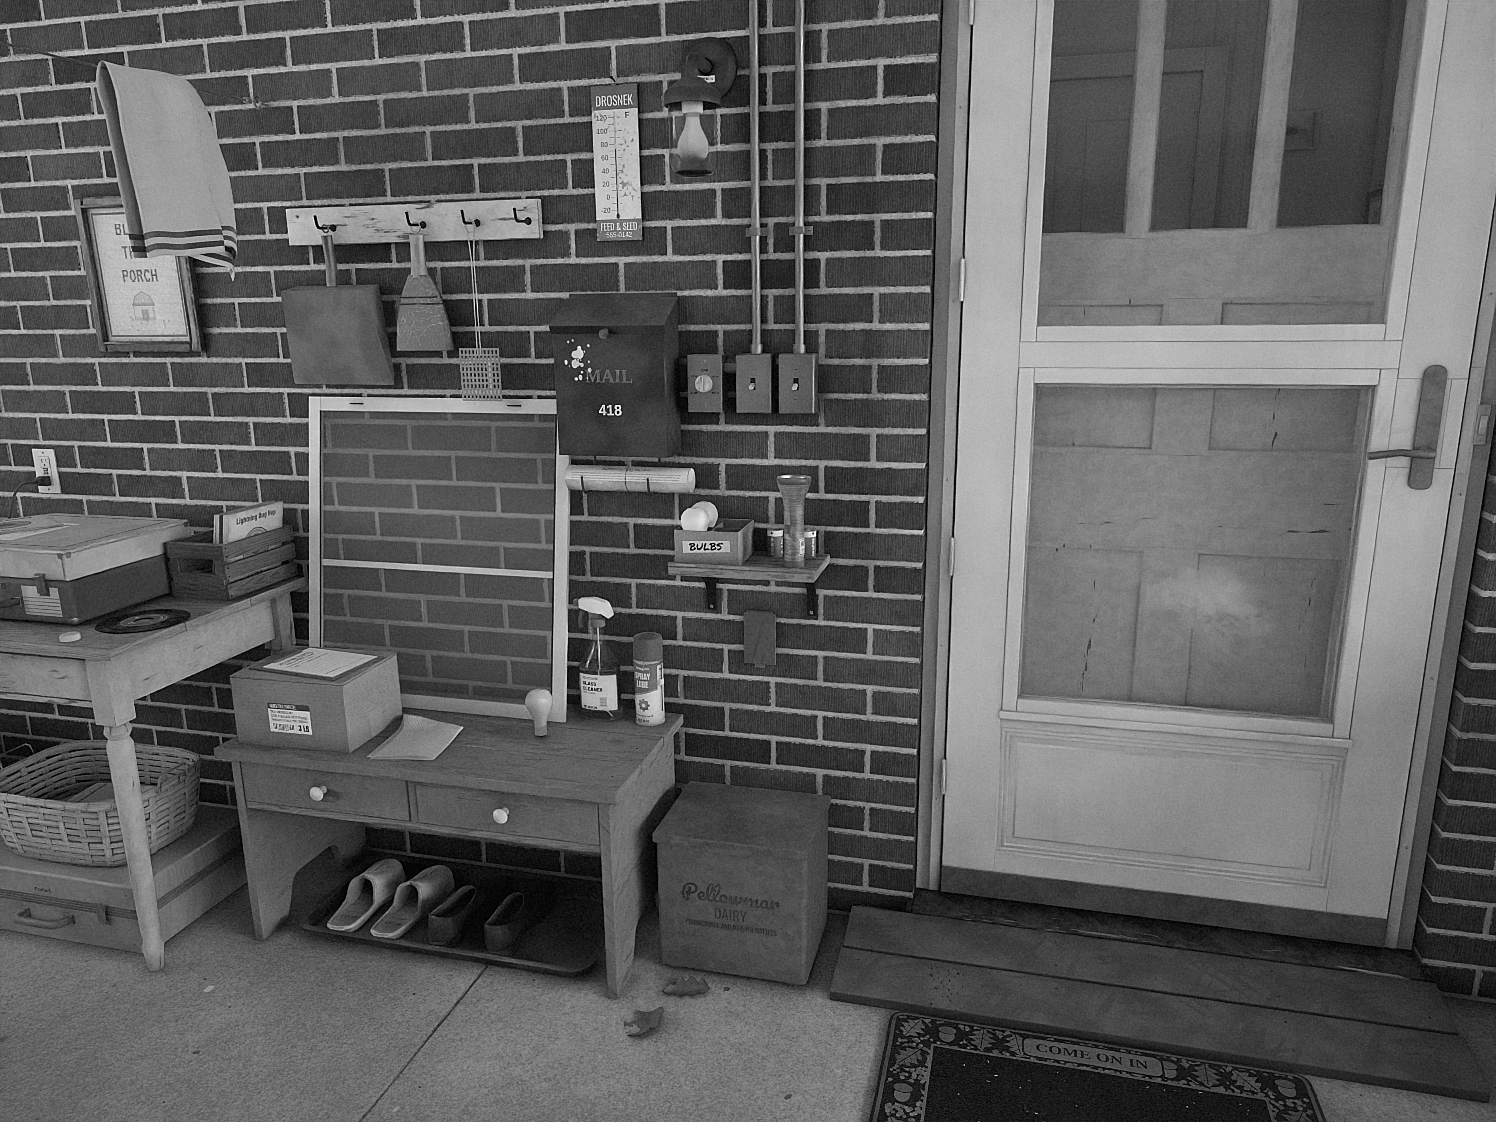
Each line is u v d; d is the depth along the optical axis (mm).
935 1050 1966
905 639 2232
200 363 2525
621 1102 1861
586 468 2258
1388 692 2038
